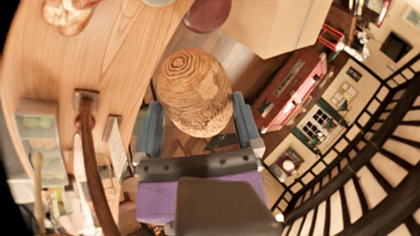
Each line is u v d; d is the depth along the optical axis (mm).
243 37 1231
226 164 110
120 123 481
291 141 5545
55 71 212
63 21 153
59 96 251
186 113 155
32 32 115
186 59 136
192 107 149
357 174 2642
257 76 3138
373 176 1943
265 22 987
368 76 4219
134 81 444
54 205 268
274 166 5657
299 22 1127
